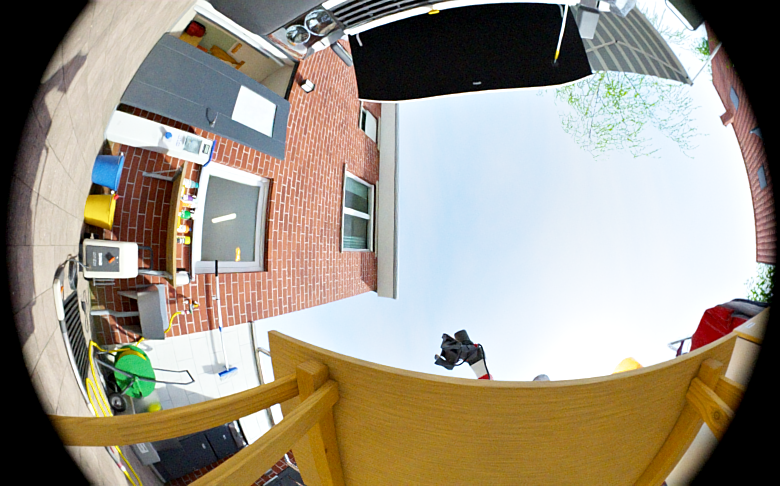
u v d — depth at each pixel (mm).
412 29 1011
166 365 1090
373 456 303
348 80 3896
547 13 611
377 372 311
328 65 3246
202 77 1250
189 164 1452
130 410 434
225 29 1990
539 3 591
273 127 2249
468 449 237
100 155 497
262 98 2068
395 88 1231
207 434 1006
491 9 764
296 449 396
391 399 298
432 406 270
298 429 216
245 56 2883
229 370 1686
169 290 1286
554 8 561
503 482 196
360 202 5744
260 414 1946
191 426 148
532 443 196
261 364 457
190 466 657
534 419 205
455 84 1097
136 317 925
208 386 1447
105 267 565
